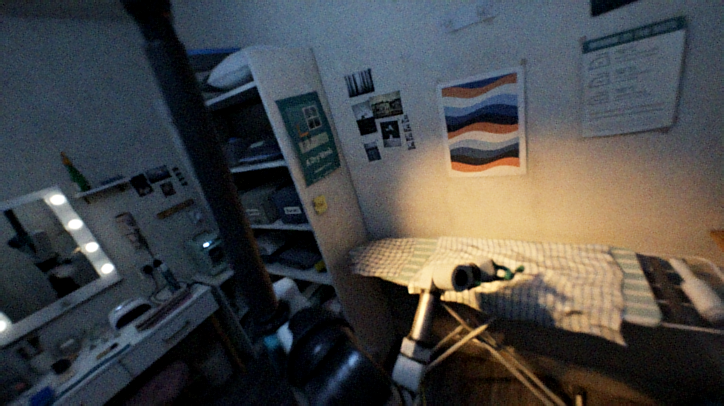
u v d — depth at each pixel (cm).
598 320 76.6
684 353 107.5
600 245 98.7
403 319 183.3
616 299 78.8
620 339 73.9
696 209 87.5
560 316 81.3
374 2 107.5
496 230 123.7
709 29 71.1
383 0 105.7
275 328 51.0
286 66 116.0
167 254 191.3
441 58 104.5
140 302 160.5
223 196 44.6
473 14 93.6
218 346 201.4
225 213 45.3
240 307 204.5
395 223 150.8
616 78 83.0
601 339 121.7
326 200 134.2
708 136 79.4
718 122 77.3
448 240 127.1
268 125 166.3
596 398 129.3
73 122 155.3
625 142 88.9
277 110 111.4
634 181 92.1
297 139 118.9
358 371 39.1
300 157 118.8
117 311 156.1
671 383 115.0
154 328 146.4
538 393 118.1
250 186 168.9
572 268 93.4
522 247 109.6
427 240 132.6
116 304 168.1
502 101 100.4
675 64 75.7
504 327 145.1
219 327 178.8
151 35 37.5
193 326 161.8
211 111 164.9
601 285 84.4
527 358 144.2
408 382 71.1
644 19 75.7
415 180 133.0
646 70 79.4
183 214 200.5
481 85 101.7
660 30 74.7
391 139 129.4
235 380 193.2
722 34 70.5
